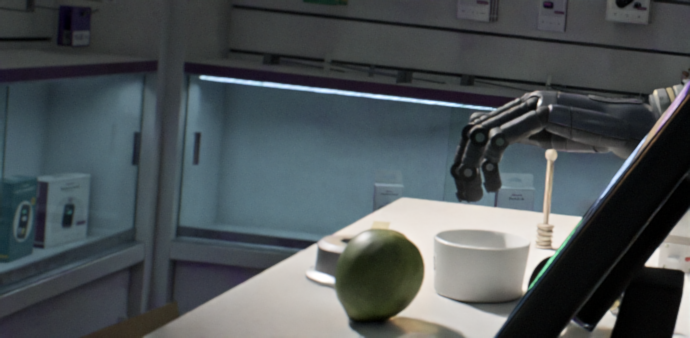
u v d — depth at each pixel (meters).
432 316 0.981
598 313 0.576
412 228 1.341
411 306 1.006
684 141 0.484
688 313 1.082
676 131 0.484
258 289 1.011
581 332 0.979
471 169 0.861
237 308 0.947
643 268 0.634
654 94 0.882
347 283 0.921
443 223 1.390
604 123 0.850
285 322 0.921
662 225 0.570
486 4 2.526
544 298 0.493
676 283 0.606
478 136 0.857
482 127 0.857
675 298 0.599
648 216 0.489
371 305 0.921
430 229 1.346
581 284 0.491
